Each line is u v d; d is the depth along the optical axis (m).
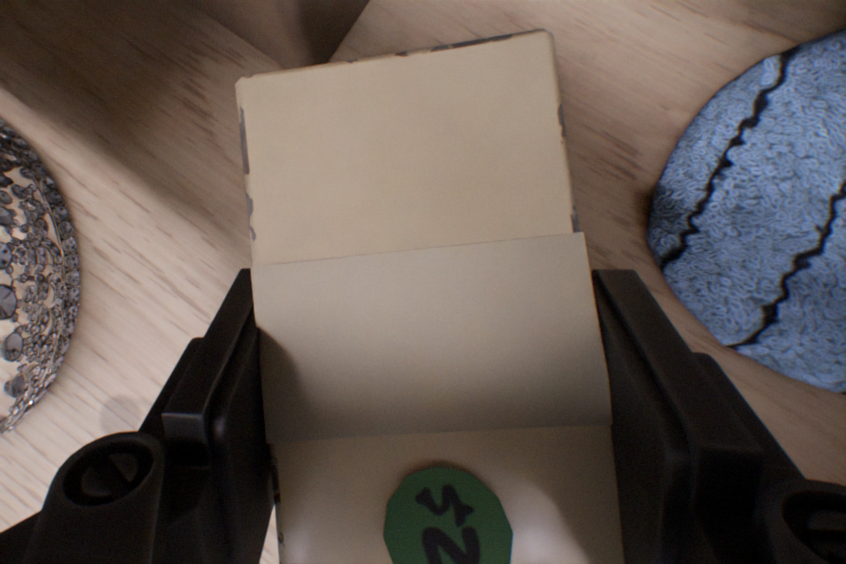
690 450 0.068
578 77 0.174
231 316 0.094
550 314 0.088
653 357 0.078
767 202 0.157
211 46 0.188
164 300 0.184
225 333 0.090
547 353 0.088
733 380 0.164
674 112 0.170
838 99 0.159
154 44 0.190
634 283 0.094
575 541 0.086
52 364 0.181
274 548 0.174
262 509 0.094
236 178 0.184
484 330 0.089
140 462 0.075
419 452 0.090
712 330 0.163
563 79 0.174
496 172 0.091
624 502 0.083
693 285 0.160
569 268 0.089
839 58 0.160
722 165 0.160
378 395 0.090
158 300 0.184
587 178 0.172
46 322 0.174
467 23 0.179
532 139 0.091
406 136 0.093
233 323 0.093
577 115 0.173
